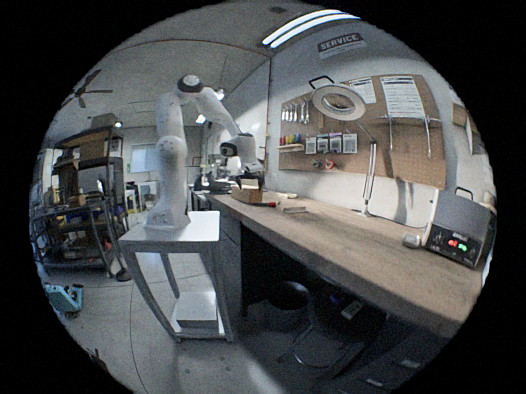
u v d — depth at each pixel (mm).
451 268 168
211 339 720
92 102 852
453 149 251
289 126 1126
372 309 407
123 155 3111
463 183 244
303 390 342
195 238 487
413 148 441
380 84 436
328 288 568
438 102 199
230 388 360
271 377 463
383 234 436
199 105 527
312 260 337
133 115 2223
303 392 325
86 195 1137
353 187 802
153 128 3367
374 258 289
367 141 646
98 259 977
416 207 499
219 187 1133
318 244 369
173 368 410
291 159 1176
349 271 254
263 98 1387
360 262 278
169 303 966
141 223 572
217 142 2834
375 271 240
